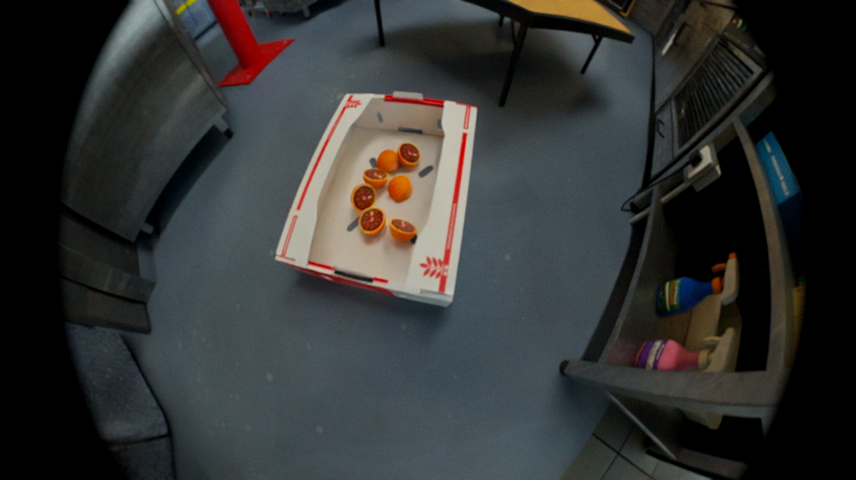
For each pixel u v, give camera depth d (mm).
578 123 753
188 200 625
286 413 441
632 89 922
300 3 909
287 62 882
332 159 496
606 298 547
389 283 425
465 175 493
